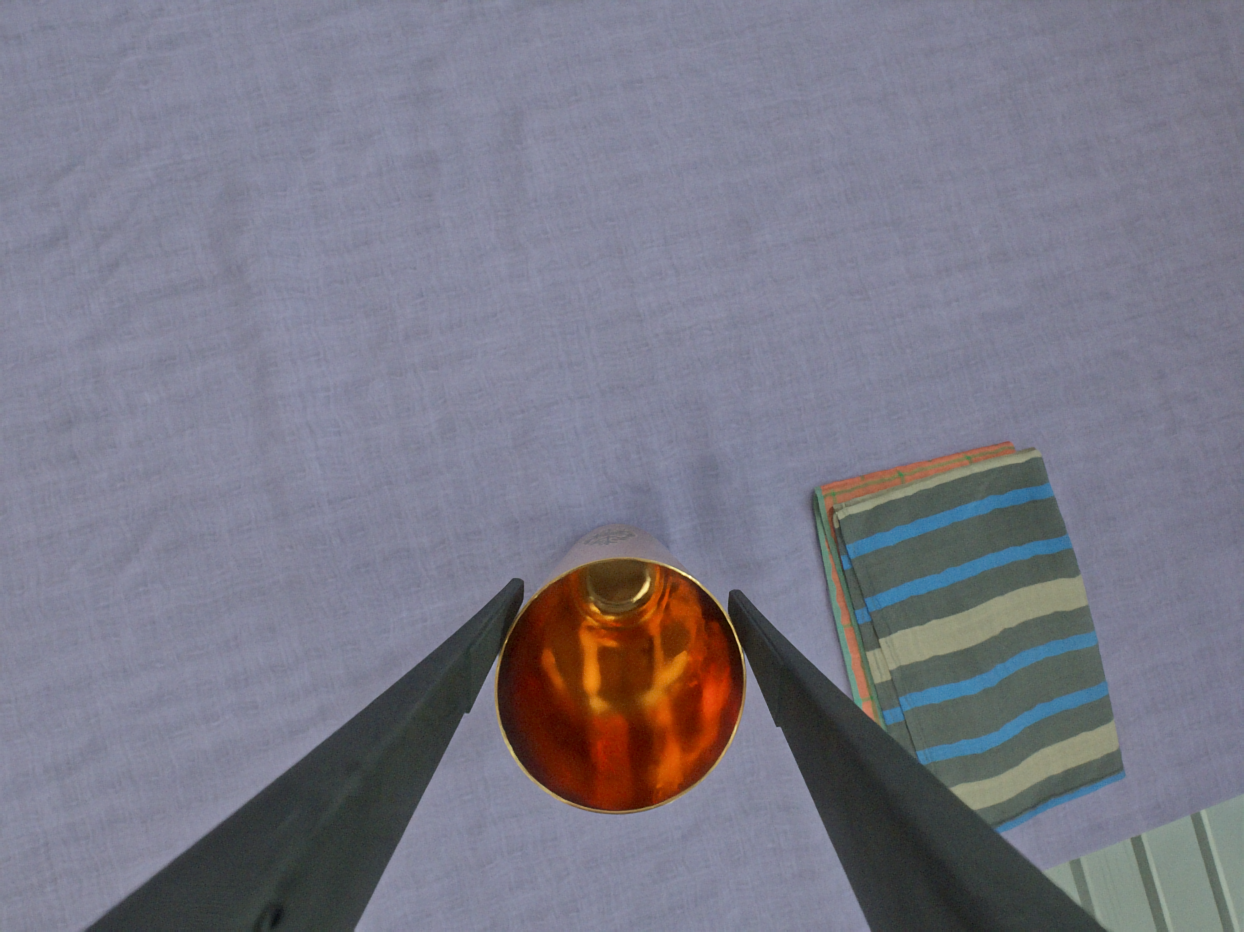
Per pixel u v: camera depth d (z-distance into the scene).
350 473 0.228
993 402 0.253
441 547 0.230
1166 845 0.251
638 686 0.175
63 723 0.215
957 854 0.052
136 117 0.228
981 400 0.252
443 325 0.234
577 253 0.240
